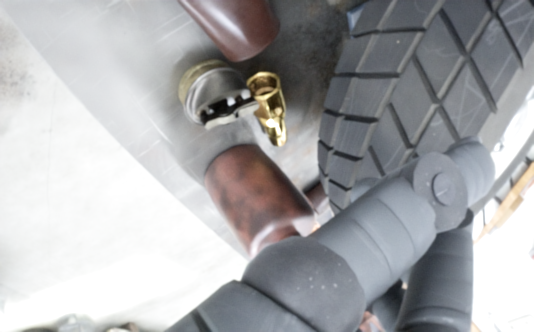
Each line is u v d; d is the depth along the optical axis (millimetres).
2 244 1220
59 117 1064
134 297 2134
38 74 915
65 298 1732
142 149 292
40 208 1250
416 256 59
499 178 371
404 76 168
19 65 850
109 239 1627
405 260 56
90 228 1501
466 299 55
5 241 1222
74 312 1871
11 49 799
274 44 293
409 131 172
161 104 272
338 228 56
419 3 157
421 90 162
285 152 410
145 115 271
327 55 337
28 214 1226
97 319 2081
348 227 56
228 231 461
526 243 791
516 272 909
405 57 167
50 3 166
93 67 216
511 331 1115
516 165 374
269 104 294
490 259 1050
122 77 236
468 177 67
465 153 71
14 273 1367
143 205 1608
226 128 332
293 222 300
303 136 408
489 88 139
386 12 175
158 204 1663
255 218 300
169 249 1972
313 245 54
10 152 1011
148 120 276
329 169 248
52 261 1483
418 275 67
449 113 154
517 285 933
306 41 310
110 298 1989
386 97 182
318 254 51
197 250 2145
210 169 349
